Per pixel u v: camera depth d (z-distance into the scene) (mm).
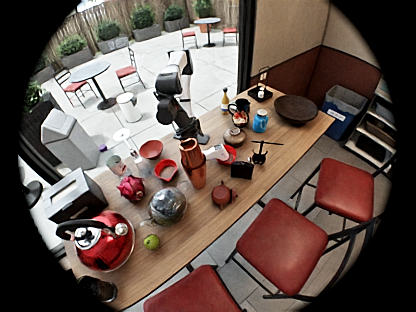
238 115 890
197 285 689
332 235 744
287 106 1008
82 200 573
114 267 497
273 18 1183
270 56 1430
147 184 746
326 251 1212
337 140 2108
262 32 1199
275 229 822
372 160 1741
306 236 779
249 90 1144
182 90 571
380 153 1786
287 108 1003
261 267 721
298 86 2198
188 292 671
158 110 500
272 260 729
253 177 725
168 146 894
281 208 897
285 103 1010
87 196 581
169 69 559
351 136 2023
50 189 578
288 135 873
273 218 863
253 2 1008
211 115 1043
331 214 1517
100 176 795
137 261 536
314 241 760
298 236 784
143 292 469
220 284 691
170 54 650
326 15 1658
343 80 1976
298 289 635
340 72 1955
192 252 548
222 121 995
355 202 854
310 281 1168
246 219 1590
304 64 1955
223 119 1006
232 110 1059
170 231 601
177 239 580
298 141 839
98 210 652
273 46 1377
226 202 631
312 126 903
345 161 1906
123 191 644
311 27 1594
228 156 759
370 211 806
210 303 634
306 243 757
